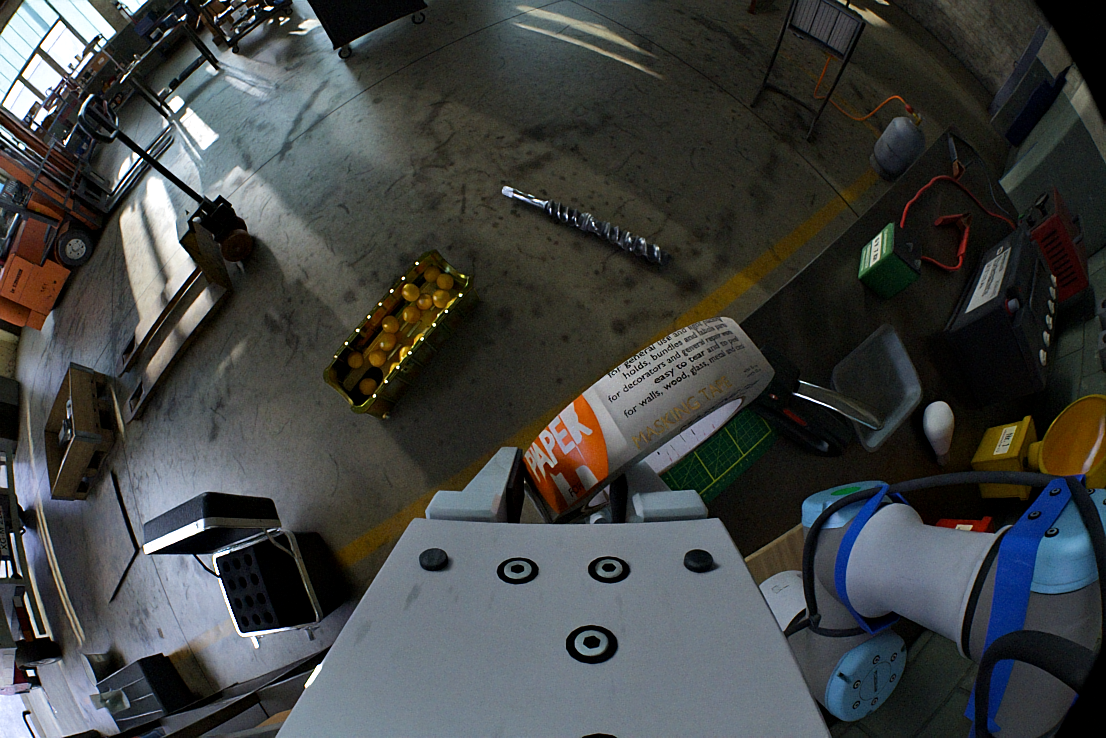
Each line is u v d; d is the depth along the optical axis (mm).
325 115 1887
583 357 1359
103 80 3000
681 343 115
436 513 100
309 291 1594
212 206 1398
